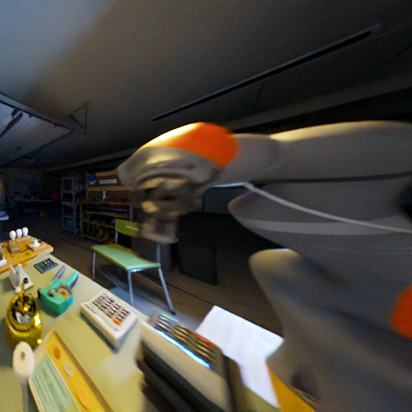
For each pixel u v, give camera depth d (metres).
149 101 2.436
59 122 1.877
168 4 1.293
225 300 1.535
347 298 0.481
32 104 2.159
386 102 4.263
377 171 0.404
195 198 0.232
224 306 1.468
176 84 2.159
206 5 1.373
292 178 0.444
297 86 2.858
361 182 0.414
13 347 0.392
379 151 0.395
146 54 1.624
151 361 0.334
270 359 0.605
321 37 1.994
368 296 0.463
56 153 5.174
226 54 1.871
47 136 2.406
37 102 2.120
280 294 0.560
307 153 0.421
